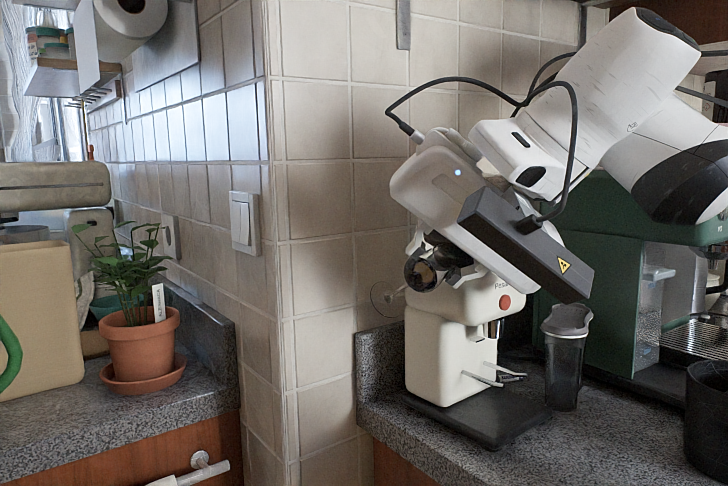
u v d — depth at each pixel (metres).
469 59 0.796
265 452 0.742
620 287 0.720
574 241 0.772
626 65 0.429
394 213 0.745
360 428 0.757
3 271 0.734
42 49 1.270
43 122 3.092
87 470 0.685
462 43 0.783
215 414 0.781
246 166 0.682
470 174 0.511
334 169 0.677
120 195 1.392
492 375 0.711
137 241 1.283
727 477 0.532
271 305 0.667
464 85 0.796
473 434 0.613
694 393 0.555
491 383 0.631
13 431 0.672
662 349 0.776
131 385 0.757
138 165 1.183
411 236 0.770
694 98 1.252
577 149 0.462
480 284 0.603
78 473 0.679
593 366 0.770
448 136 0.508
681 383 0.707
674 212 0.482
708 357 0.729
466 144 0.510
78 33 0.904
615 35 0.437
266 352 0.698
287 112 0.628
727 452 0.528
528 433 0.641
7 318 0.745
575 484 0.541
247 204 0.669
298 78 0.633
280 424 0.686
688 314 0.896
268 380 0.703
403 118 0.734
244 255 0.723
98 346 0.945
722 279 1.197
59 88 1.448
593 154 0.469
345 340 0.721
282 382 0.674
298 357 0.679
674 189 0.467
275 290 0.655
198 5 0.758
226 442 0.798
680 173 0.464
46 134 3.108
